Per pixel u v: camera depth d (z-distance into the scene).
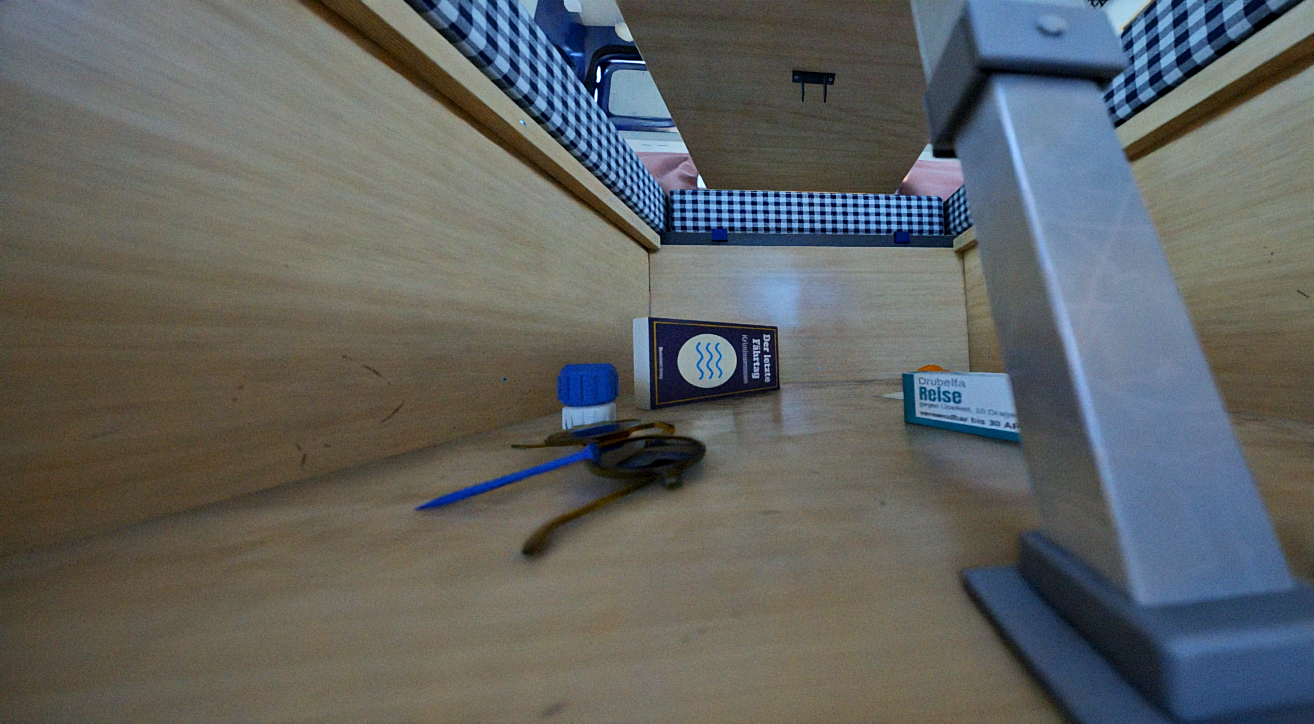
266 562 0.090
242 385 0.140
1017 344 0.074
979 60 0.077
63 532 0.104
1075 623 0.057
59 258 0.105
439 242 0.222
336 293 0.170
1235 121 0.249
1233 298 0.253
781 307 0.589
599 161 0.389
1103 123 0.079
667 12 0.464
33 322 0.101
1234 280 0.253
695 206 0.601
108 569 0.089
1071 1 0.087
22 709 0.052
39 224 0.103
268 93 0.150
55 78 0.106
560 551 0.092
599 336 0.409
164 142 0.124
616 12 1.175
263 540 0.101
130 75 0.118
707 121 0.683
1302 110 0.217
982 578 0.071
